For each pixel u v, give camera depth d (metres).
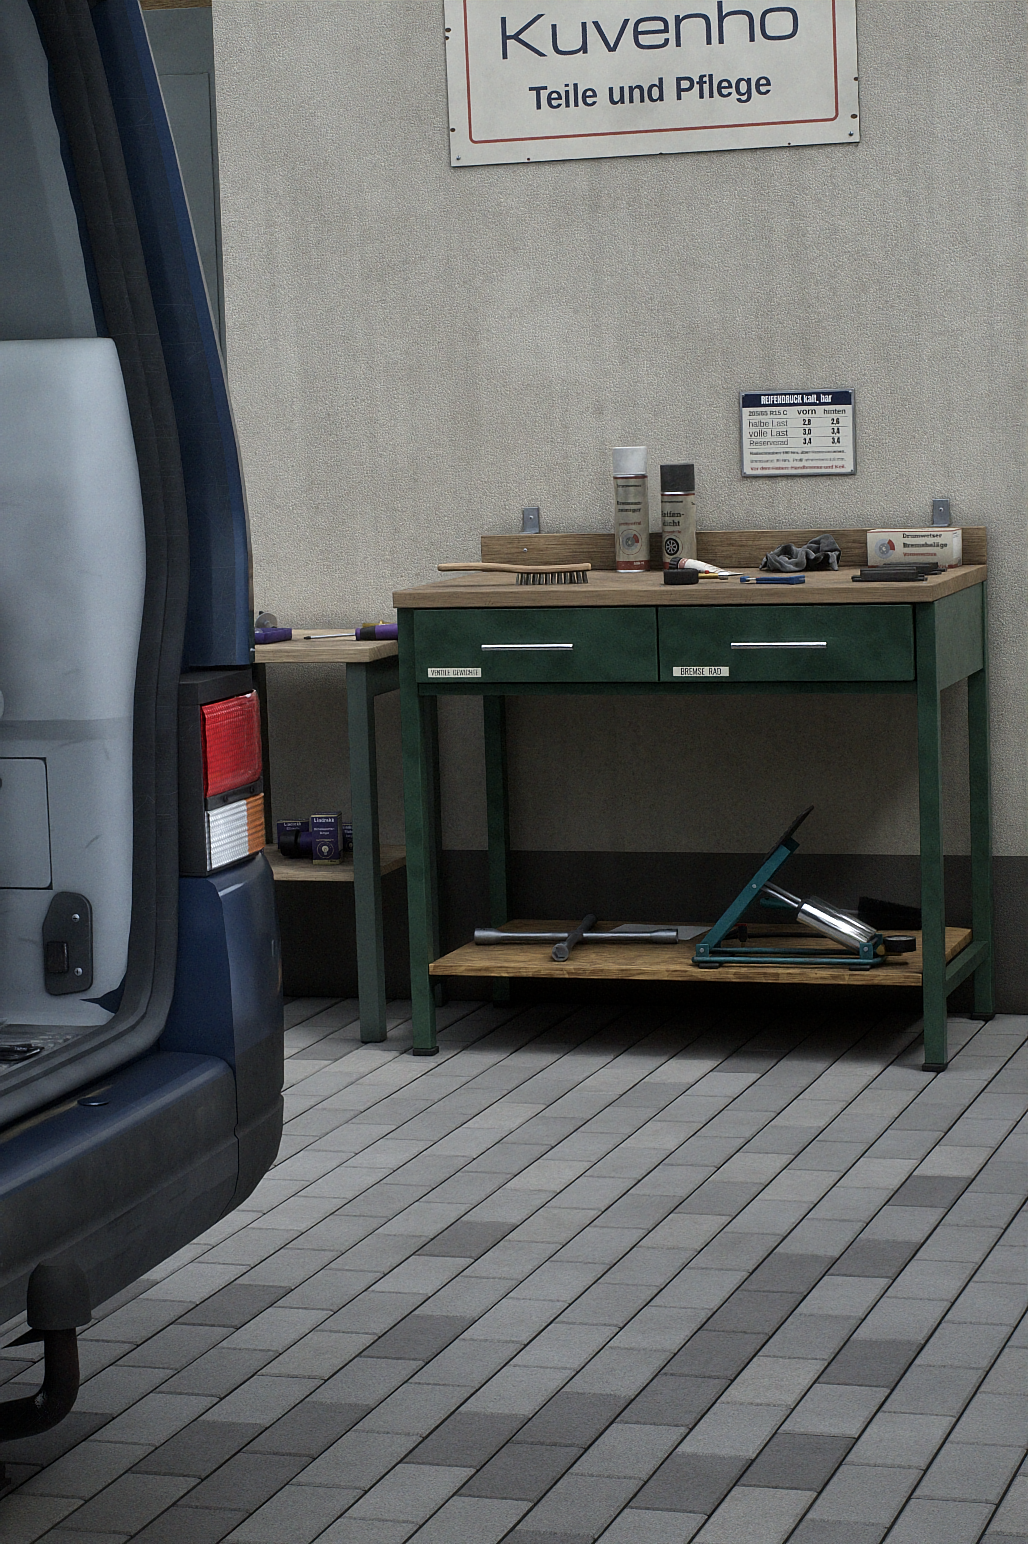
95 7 3.933
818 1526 3.820
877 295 6.582
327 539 6.976
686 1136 5.731
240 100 6.922
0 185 3.924
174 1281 4.931
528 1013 6.836
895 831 6.693
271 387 6.974
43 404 3.874
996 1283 4.782
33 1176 3.432
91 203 3.895
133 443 3.931
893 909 6.620
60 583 3.866
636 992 6.891
